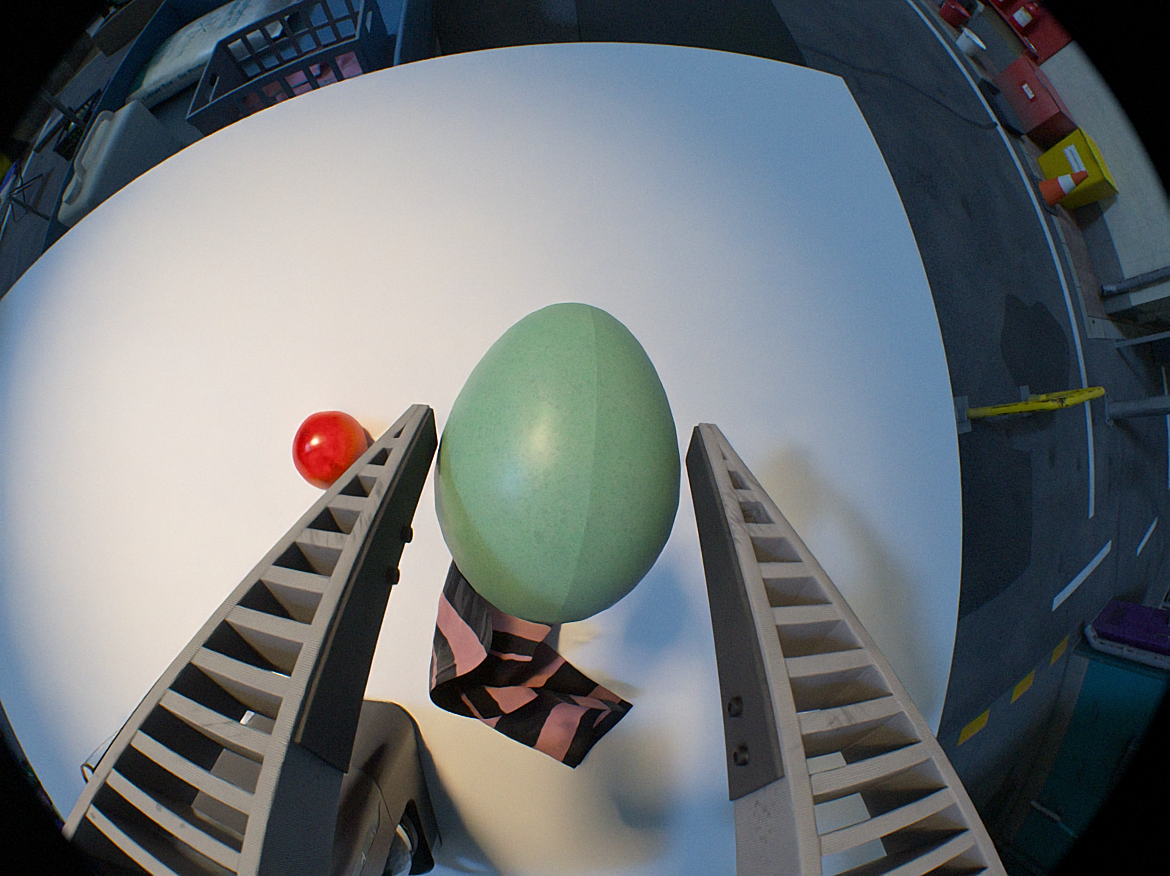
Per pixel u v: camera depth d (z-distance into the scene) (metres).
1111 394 1.536
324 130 0.336
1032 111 1.356
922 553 0.364
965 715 1.353
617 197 0.352
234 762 0.192
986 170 1.467
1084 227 1.526
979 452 1.375
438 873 0.320
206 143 0.325
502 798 0.329
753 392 0.354
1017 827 1.243
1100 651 1.188
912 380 0.368
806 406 0.357
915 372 0.368
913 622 0.361
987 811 1.382
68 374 0.304
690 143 0.359
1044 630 1.412
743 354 0.355
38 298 0.295
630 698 0.340
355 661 0.062
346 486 0.080
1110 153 0.880
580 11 1.296
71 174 0.473
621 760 0.338
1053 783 1.116
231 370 0.325
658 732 0.341
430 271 0.340
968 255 1.410
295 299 0.331
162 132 0.606
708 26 1.334
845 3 1.458
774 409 0.355
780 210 0.363
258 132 0.331
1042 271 1.476
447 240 0.342
